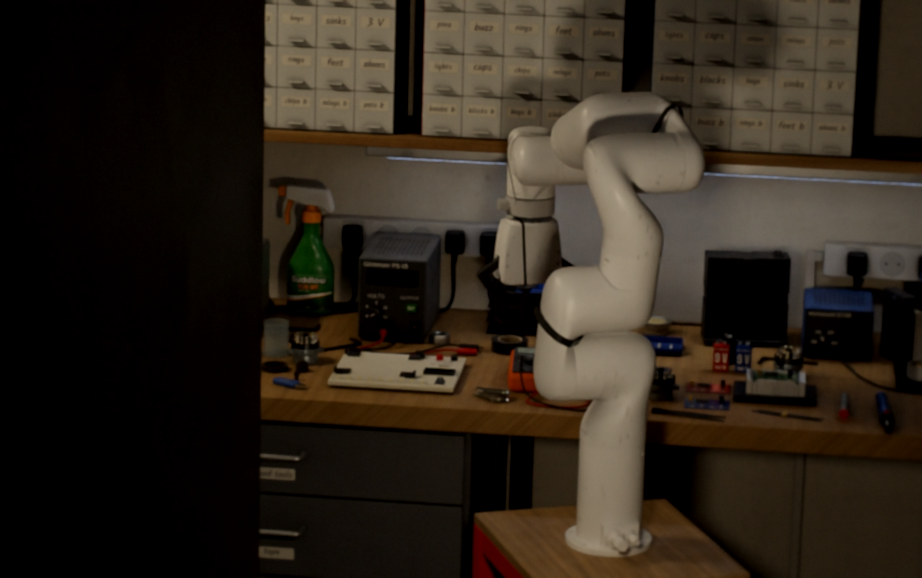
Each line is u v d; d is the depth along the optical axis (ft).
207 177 4.482
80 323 3.555
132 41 3.815
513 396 13.738
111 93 3.688
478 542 12.999
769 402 13.726
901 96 14.882
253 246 5.014
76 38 3.457
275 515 13.792
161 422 4.165
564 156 12.781
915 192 14.982
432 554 13.729
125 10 3.757
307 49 14.638
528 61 14.500
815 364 14.448
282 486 13.755
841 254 14.985
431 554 13.730
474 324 15.096
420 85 15.207
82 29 3.490
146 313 4.006
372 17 14.555
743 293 14.752
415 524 13.708
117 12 3.704
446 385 13.763
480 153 14.639
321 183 15.396
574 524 12.923
